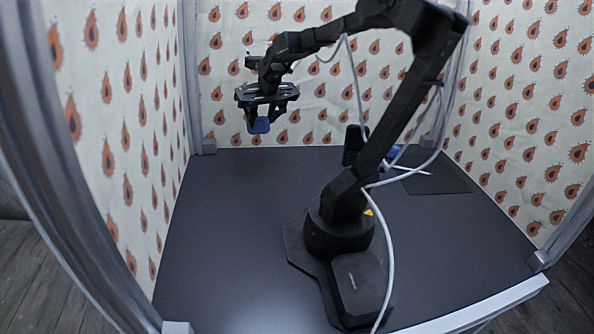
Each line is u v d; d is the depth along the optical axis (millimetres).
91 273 201
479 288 392
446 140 846
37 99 130
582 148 356
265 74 550
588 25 310
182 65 635
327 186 410
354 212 466
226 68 695
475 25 639
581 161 358
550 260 384
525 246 467
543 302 960
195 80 661
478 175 690
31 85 116
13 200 1204
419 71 262
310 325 358
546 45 417
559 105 406
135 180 369
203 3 597
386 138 334
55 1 160
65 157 156
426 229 541
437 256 472
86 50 224
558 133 414
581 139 358
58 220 165
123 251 303
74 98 211
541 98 454
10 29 92
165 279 408
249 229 534
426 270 444
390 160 791
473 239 504
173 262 443
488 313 345
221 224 541
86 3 208
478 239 503
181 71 642
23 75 108
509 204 562
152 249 411
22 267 1005
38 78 125
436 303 378
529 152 500
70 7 183
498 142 607
